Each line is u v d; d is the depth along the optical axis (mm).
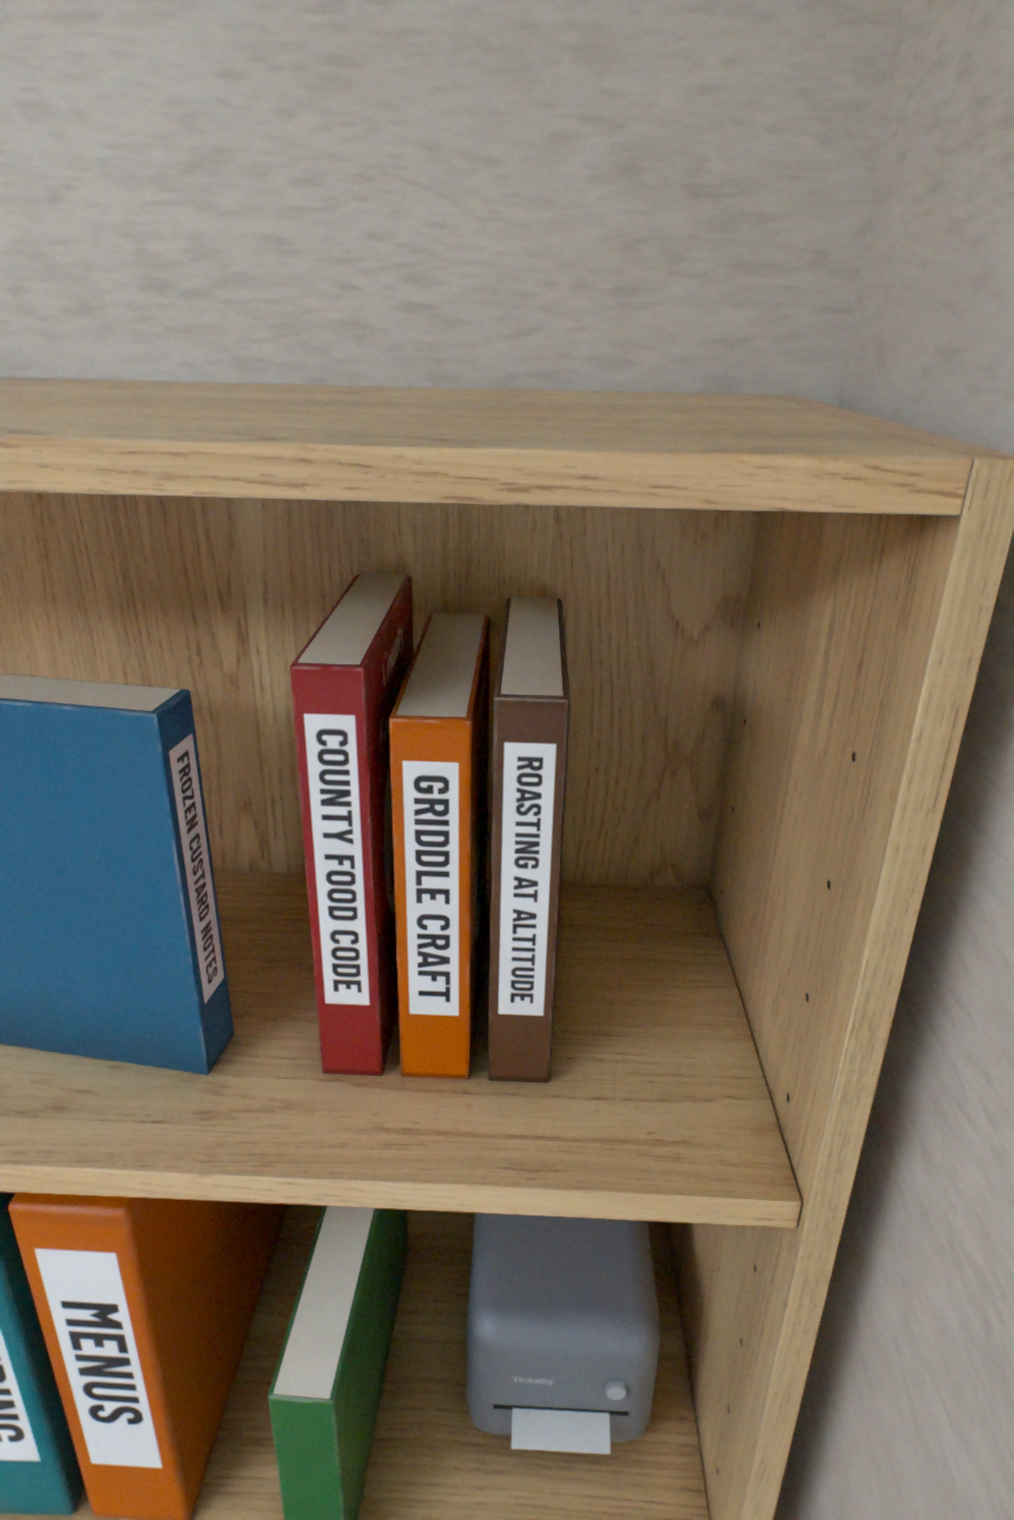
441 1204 460
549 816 445
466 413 418
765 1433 515
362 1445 627
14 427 332
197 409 411
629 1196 453
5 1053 531
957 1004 402
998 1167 364
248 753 669
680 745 653
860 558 401
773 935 518
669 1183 458
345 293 573
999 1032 367
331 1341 558
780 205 545
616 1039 549
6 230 566
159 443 308
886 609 369
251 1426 675
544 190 546
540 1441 624
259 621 627
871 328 534
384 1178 458
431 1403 692
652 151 536
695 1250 709
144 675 647
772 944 520
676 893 691
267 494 314
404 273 567
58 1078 514
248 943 627
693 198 545
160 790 443
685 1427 680
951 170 437
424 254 562
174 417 377
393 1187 456
